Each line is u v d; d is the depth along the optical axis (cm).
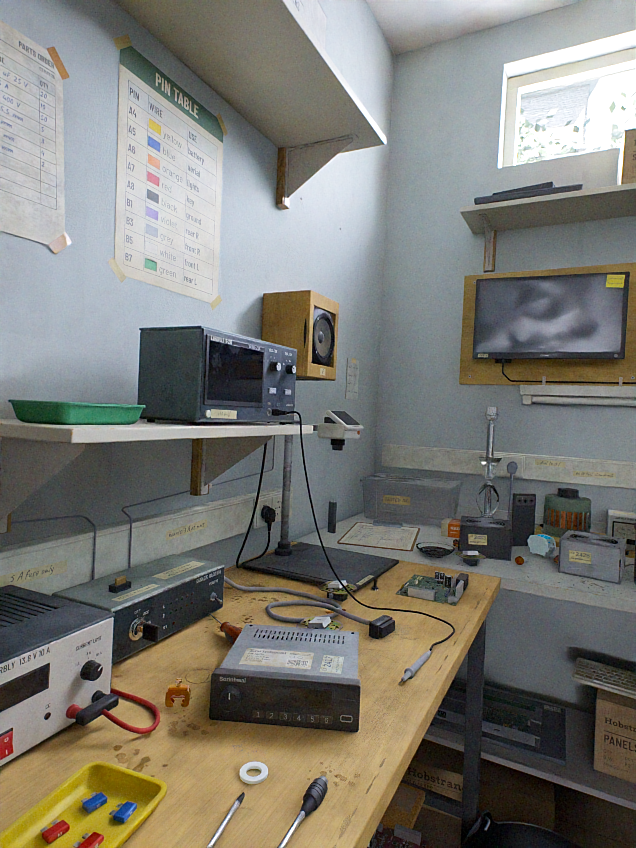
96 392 95.4
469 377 203.9
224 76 114.9
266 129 135.4
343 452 193.4
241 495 137.0
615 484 181.1
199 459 117.9
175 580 90.9
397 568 134.6
